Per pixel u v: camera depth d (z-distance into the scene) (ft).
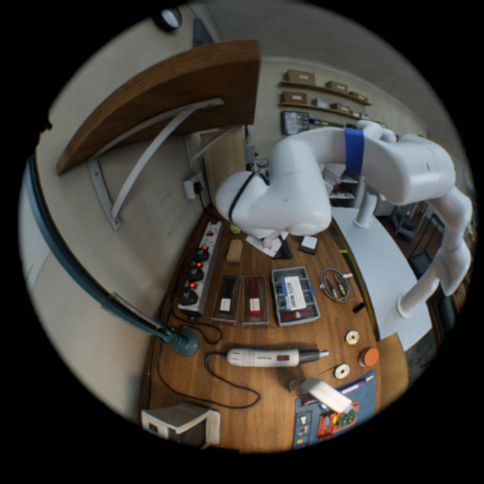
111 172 0.667
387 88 2.176
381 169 0.373
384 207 5.285
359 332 0.740
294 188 0.470
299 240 1.814
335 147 0.525
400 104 2.652
